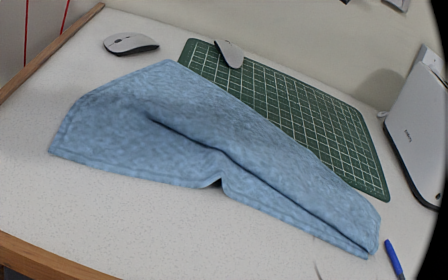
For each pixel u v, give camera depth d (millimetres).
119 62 561
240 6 639
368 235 278
